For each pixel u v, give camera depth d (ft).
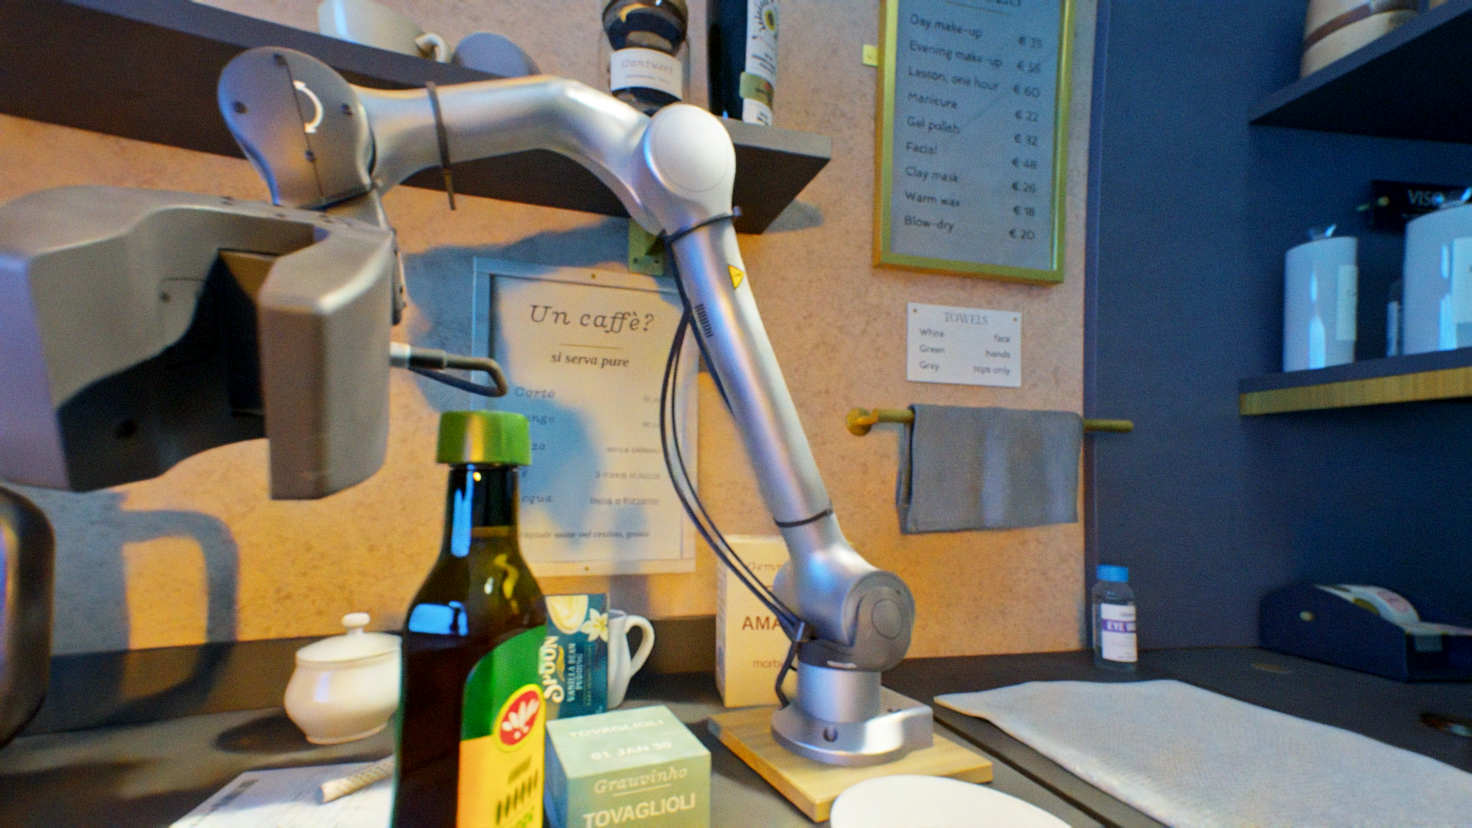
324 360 0.589
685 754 1.247
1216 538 2.983
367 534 2.101
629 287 2.296
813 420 2.544
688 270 1.503
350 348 0.624
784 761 1.501
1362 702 2.325
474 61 1.848
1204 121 3.019
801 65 2.570
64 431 0.559
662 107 1.783
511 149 1.388
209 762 1.621
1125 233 2.898
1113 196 2.885
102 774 1.591
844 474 2.574
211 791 1.478
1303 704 2.253
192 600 1.976
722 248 1.472
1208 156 3.023
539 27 2.299
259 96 1.118
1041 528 2.820
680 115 1.407
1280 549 3.073
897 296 2.662
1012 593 2.770
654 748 1.272
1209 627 2.954
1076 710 2.012
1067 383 2.879
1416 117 3.134
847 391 2.588
